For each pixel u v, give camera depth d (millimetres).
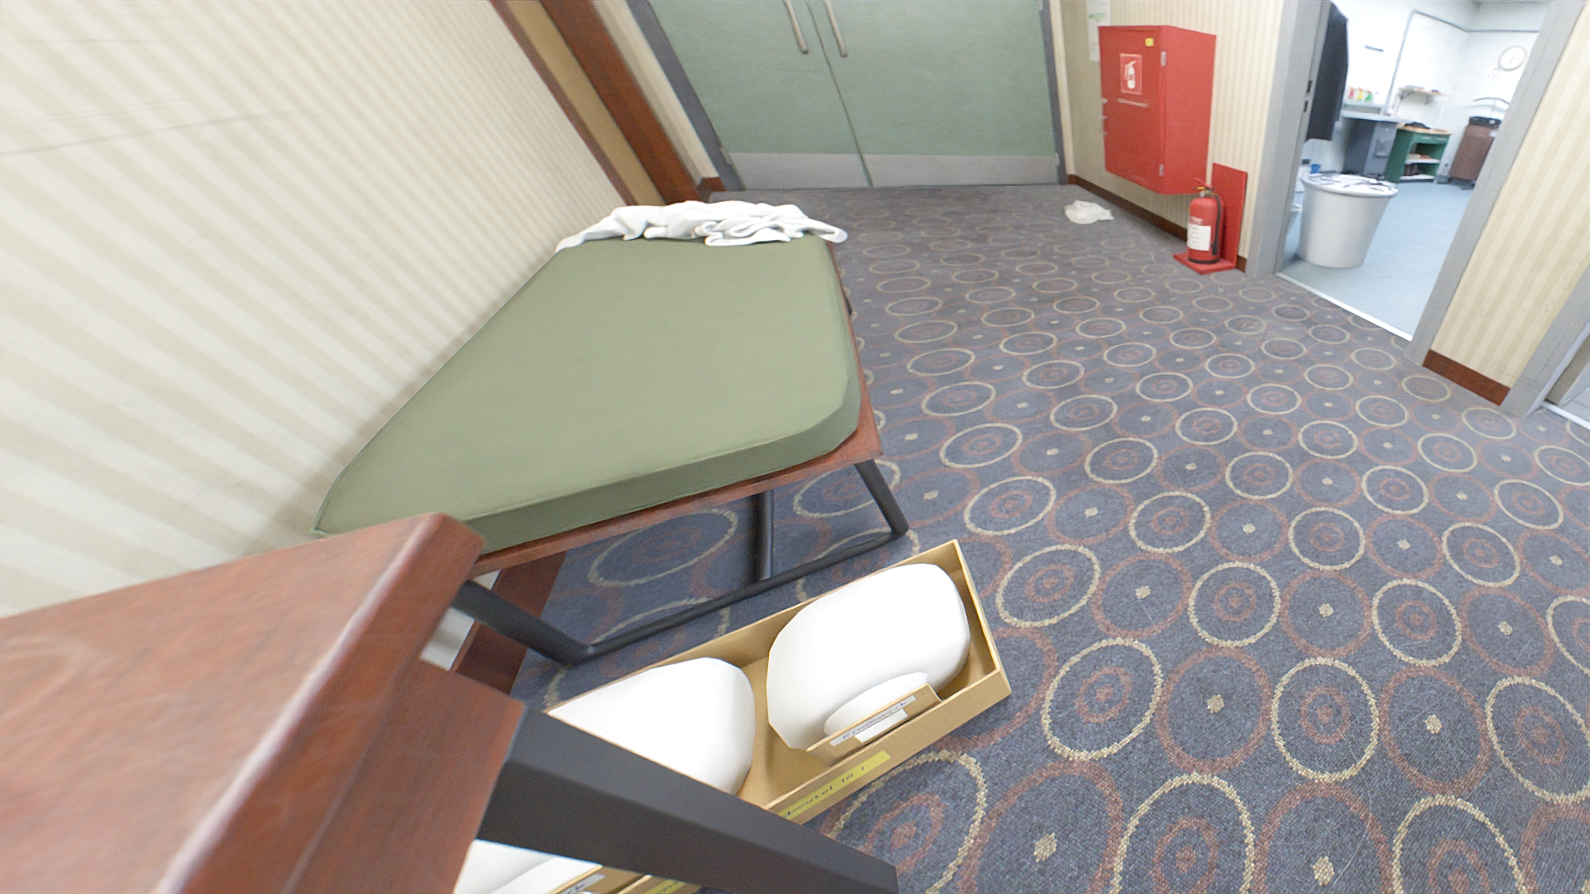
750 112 2408
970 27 2759
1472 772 650
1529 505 1120
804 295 916
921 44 2668
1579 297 1230
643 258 973
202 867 105
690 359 703
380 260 665
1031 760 608
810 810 531
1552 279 1273
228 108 558
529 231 989
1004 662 703
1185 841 559
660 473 545
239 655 135
